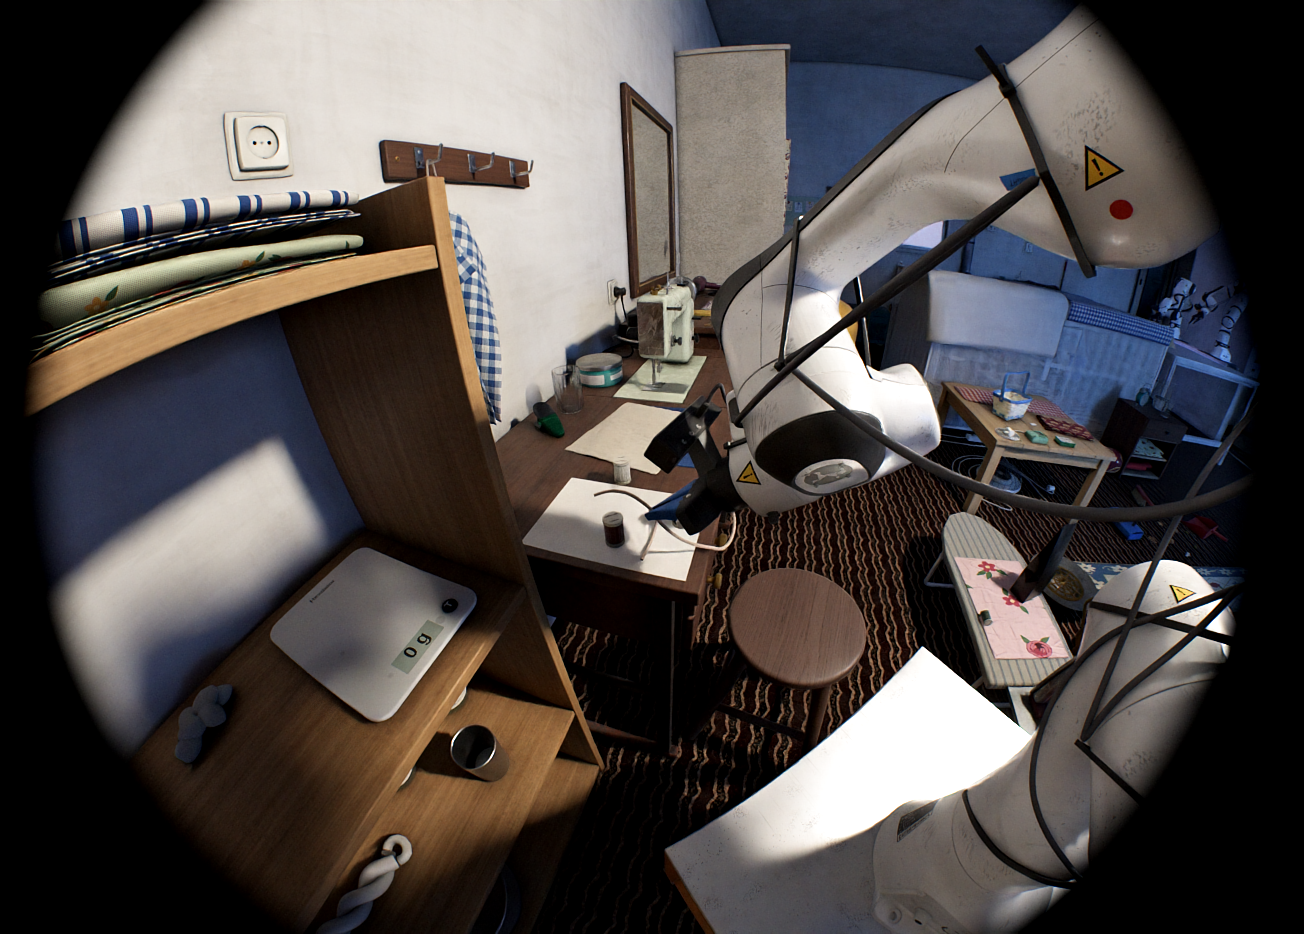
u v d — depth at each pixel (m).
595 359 1.057
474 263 0.587
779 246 0.255
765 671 0.632
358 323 0.309
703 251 2.154
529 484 0.650
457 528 0.410
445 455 0.354
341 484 0.473
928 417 0.246
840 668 0.615
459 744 0.474
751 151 1.801
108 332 0.077
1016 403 1.402
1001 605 0.879
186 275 0.128
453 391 0.310
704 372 1.101
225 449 0.313
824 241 0.224
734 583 1.352
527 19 0.615
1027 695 0.642
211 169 0.234
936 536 1.449
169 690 0.222
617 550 0.510
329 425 0.407
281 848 0.152
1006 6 1.345
